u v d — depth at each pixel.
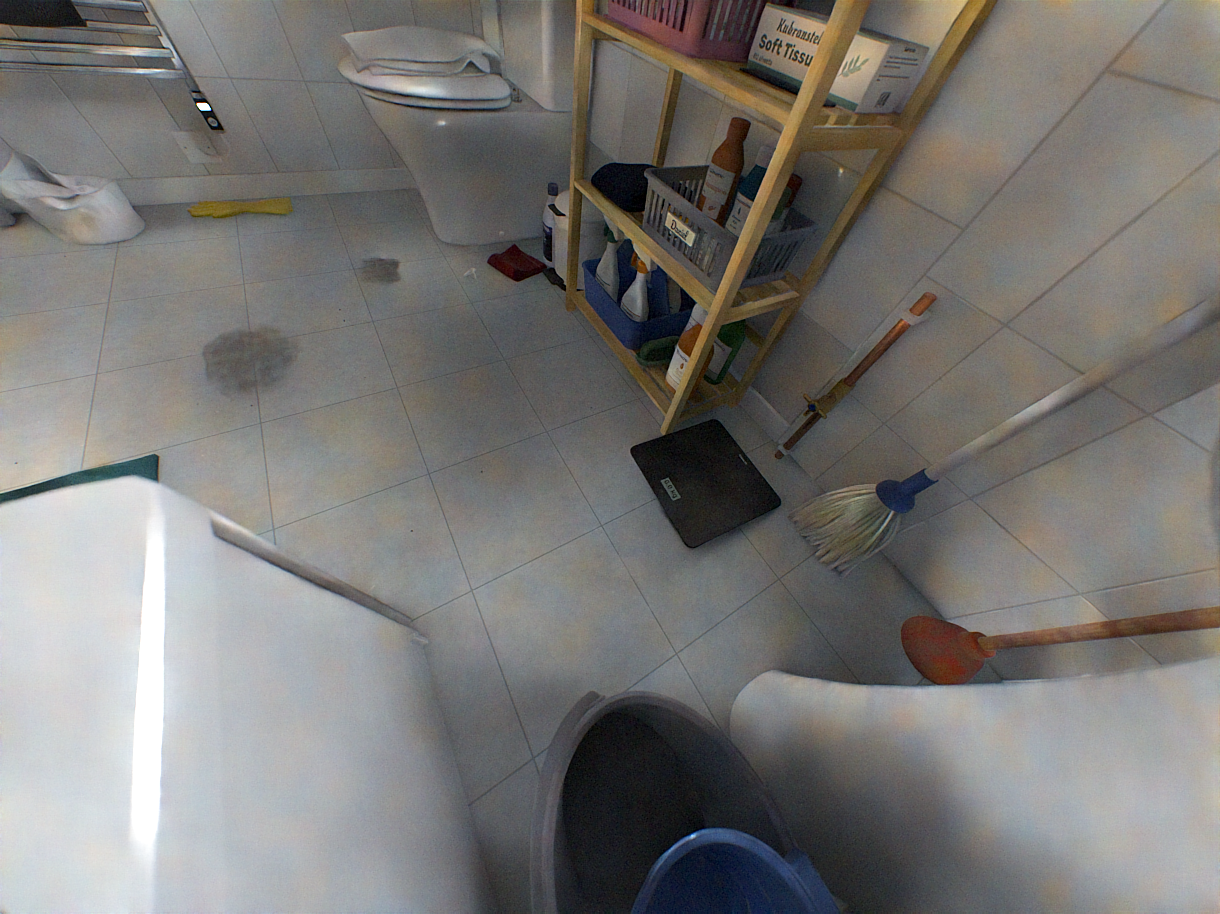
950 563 0.763
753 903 0.396
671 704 0.443
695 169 0.799
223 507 0.730
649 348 0.976
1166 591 0.526
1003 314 0.567
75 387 0.830
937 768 0.322
